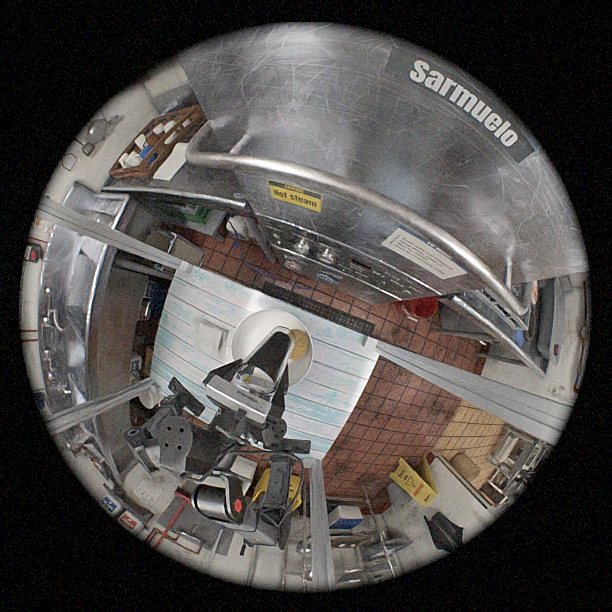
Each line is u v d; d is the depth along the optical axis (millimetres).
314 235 517
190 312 615
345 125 140
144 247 383
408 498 1028
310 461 569
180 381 605
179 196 468
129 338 740
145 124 460
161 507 510
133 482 552
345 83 80
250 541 130
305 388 605
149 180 518
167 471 965
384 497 1274
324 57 50
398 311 1356
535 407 56
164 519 400
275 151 223
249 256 1371
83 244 469
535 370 482
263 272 1366
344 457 1308
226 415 228
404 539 506
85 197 374
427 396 1329
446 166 128
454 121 67
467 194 143
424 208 221
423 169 154
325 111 127
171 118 543
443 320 1296
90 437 420
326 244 548
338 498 1281
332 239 501
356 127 138
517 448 1233
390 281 615
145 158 426
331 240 505
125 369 726
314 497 376
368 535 632
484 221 160
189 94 387
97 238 210
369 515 1134
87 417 197
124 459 708
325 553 147
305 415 601
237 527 119
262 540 131
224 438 203
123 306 650
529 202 71
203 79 71
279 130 175
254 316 555
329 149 191
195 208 940
